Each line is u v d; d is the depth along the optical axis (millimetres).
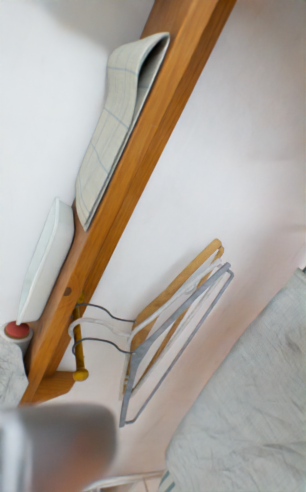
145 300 608
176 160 470
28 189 420
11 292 498
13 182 409
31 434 62
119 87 306
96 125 382
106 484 808
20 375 374
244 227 592
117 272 548
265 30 411
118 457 931
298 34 428
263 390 423
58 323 351
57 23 335
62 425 68
